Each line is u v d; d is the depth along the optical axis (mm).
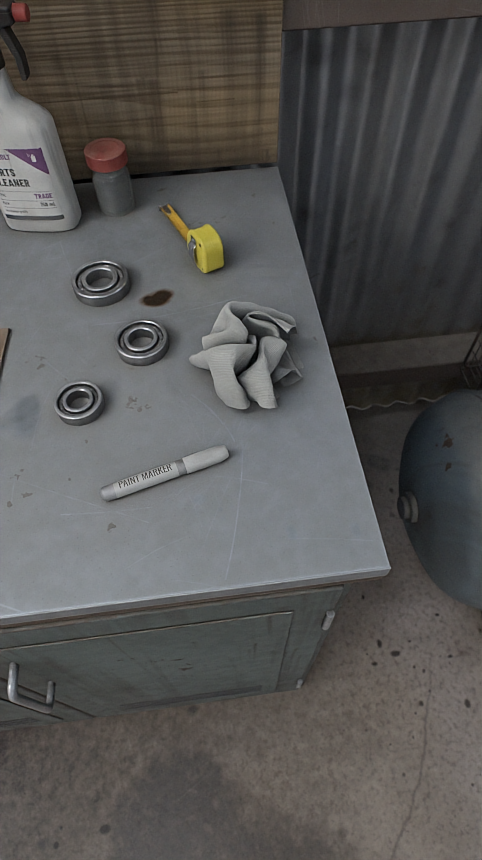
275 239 747
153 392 605
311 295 685
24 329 661
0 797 1150
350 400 1667
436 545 1020
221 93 754
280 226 762
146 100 750
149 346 621
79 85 724
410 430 1161
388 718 1219
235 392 558
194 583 486
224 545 505
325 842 1099
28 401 601
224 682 931
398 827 1110
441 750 1184
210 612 561
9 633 535
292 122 934
